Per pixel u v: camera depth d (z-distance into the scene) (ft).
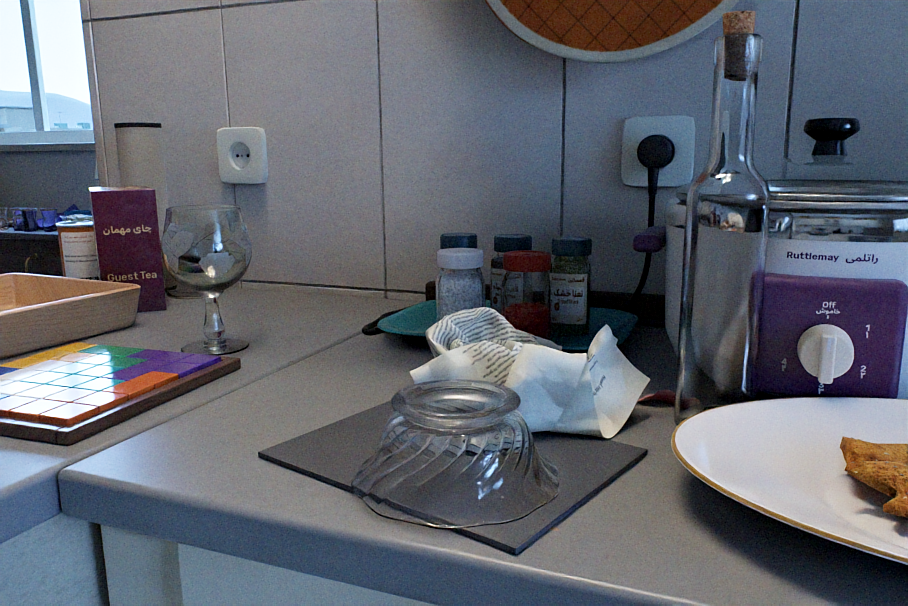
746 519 1.365
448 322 2.005
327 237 3.535
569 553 1.257
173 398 2.070
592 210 3.023
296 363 2.412
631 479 1.535
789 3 2.608
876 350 1.709
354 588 1.430
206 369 2.225
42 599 1.676
